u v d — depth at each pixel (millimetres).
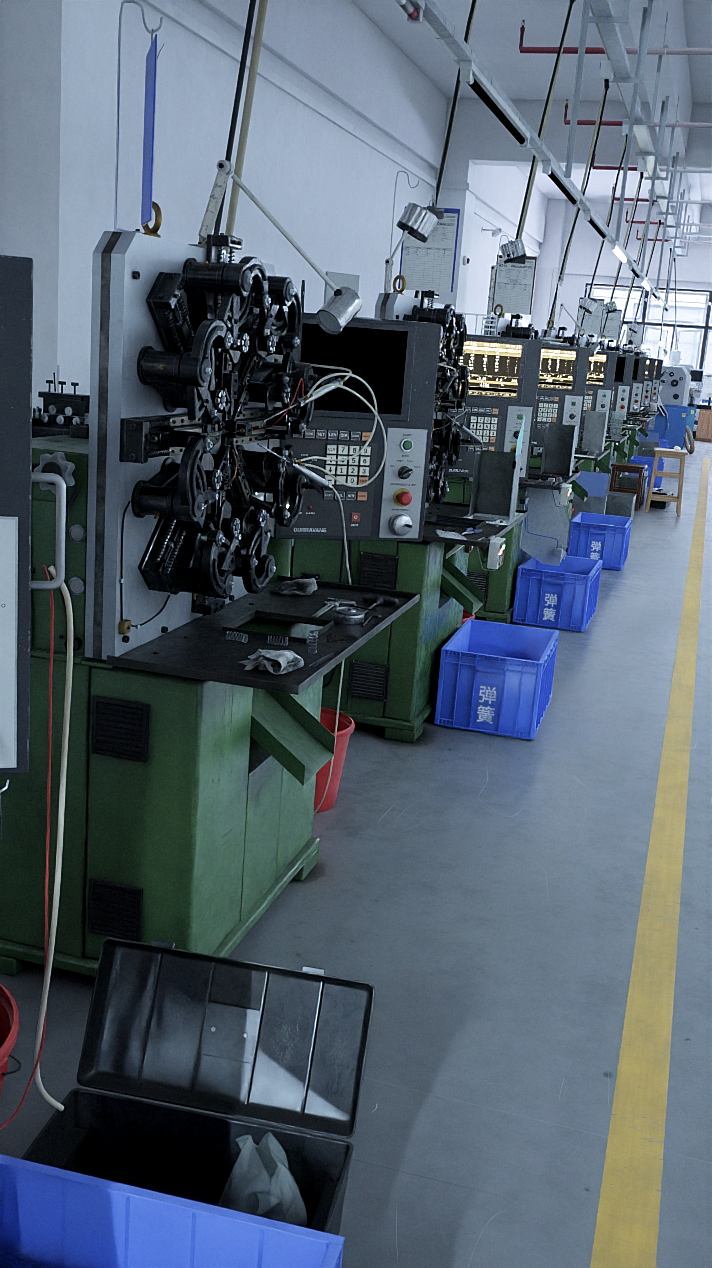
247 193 2719
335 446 3270
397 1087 2424
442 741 4571
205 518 2716
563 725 4884
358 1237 2012
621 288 24630
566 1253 2012
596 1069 2538
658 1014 2771
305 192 10898
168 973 2145
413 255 4736
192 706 2460
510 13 11197
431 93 14384
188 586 2686
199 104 8568
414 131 13891
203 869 2599
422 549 4369
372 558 4411
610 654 6121
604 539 8553
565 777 4282
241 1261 1599
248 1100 2075
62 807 1626
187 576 2682
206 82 8628
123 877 2597
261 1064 2087
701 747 4738
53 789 2601
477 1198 2125
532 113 14951
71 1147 2023
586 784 4228
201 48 8476
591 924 3185
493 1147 2264
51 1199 1653
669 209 15536
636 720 5028
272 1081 2078
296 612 3010
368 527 3366
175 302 2415
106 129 6569
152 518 2570
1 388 1343
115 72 6578
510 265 6690
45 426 2862
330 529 3332
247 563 2807
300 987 2105
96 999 2120
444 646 4711
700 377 21654
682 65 11541
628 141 8761
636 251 24179
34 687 2559
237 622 2842
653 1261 2009
